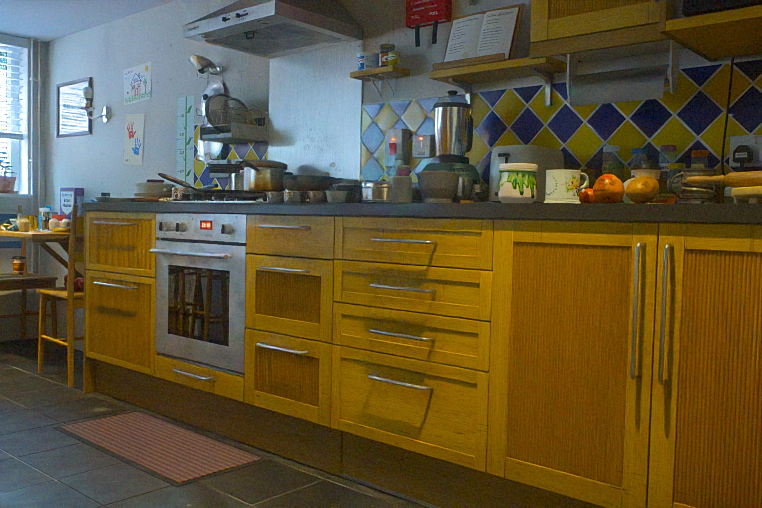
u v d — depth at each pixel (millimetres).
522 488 1959
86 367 3440
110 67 4412
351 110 3083
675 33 1832
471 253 1986
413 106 2865
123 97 4319
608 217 1709
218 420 2841
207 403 2886
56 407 3181
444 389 2056
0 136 4810
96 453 2584
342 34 2943
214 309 2756
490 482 2026
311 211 2375
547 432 1844
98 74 4509
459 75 2538
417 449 2119
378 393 2221
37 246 5005
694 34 1837
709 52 2021
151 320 3046
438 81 2792
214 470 2423
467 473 2076
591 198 1905
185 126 3904
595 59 2357
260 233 2567
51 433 2805
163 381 3092
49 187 4983
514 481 1975
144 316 3087
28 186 4940
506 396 1916
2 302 4744
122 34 4312
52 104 4928
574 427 1796
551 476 1834
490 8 2632
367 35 3028
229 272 2690
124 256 3185
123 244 3190
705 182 1655
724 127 2092
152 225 3026
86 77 4575
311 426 2491
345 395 2314
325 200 2461
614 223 1712
